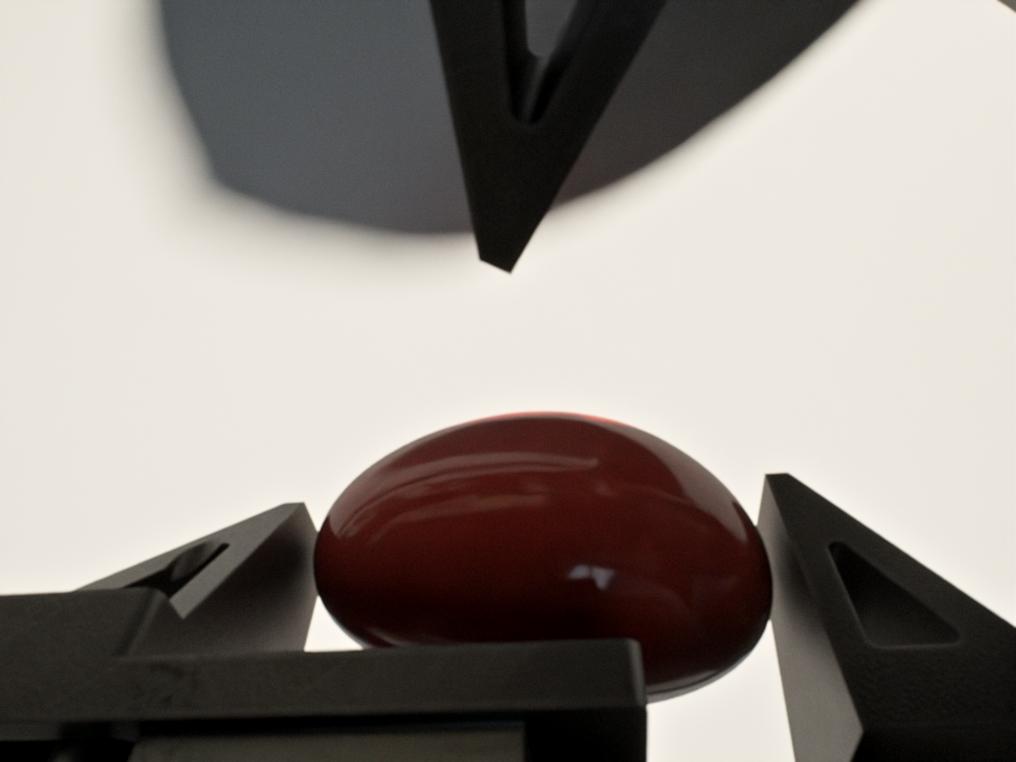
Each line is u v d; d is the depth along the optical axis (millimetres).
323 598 118
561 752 72
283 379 206
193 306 206
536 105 70
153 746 70
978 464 205
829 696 95
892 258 204
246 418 206
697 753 207
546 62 83
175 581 105
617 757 72
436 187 205
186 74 205
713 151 204
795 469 205
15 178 206
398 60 204
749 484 205
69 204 206
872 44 203
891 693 87
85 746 74
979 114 203
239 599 101
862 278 204
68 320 206
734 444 205
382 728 69
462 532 105
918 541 205
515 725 67
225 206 205
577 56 61
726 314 205
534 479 108
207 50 205
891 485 205
